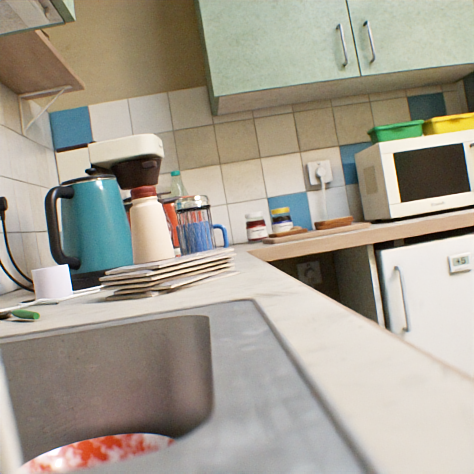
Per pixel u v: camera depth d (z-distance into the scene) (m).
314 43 1.982
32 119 2.010
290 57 1.978
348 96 2.334
